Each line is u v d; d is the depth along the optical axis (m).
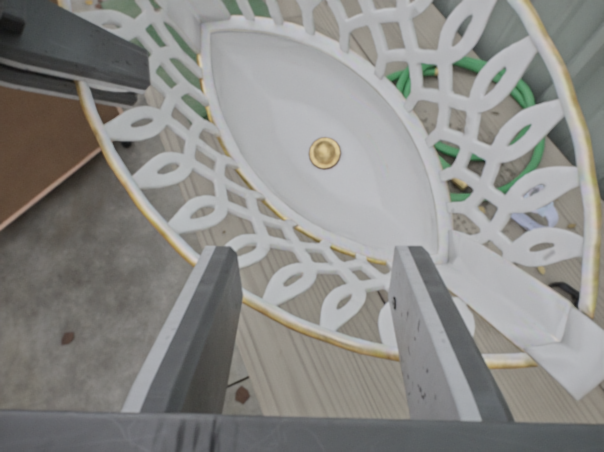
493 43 0.752
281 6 0.785
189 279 0.094
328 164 0.281
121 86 0.176
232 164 0.230
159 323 1.349
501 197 0.169
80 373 1.269
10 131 1.185
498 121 0.683
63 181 1.570
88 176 1.585
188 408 0.067
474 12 0.154
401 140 0.253
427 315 0.080
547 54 0.139
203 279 0.094
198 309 0.084
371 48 0.746
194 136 0.206
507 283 0.165
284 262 0.552
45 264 1.419
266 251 0.181
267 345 0.502
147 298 1.384
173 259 1.451
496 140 0.166
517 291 0.160
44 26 0.152
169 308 1.373
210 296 0.088
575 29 0.606
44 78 0.161
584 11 0.585
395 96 0.228
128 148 1.653
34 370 1.266
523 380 0.498
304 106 0.284
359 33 0.762
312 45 0.235
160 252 1.461
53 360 1.282
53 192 1.546
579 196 0.624
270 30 0.239
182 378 0.068
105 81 0.170
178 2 0.219
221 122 0.244
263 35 0.247
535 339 0.145
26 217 1.495
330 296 0.169
